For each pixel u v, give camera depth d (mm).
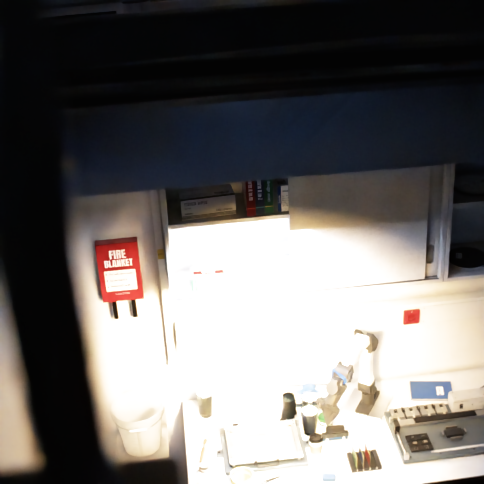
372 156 610
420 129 605
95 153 588
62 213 83
